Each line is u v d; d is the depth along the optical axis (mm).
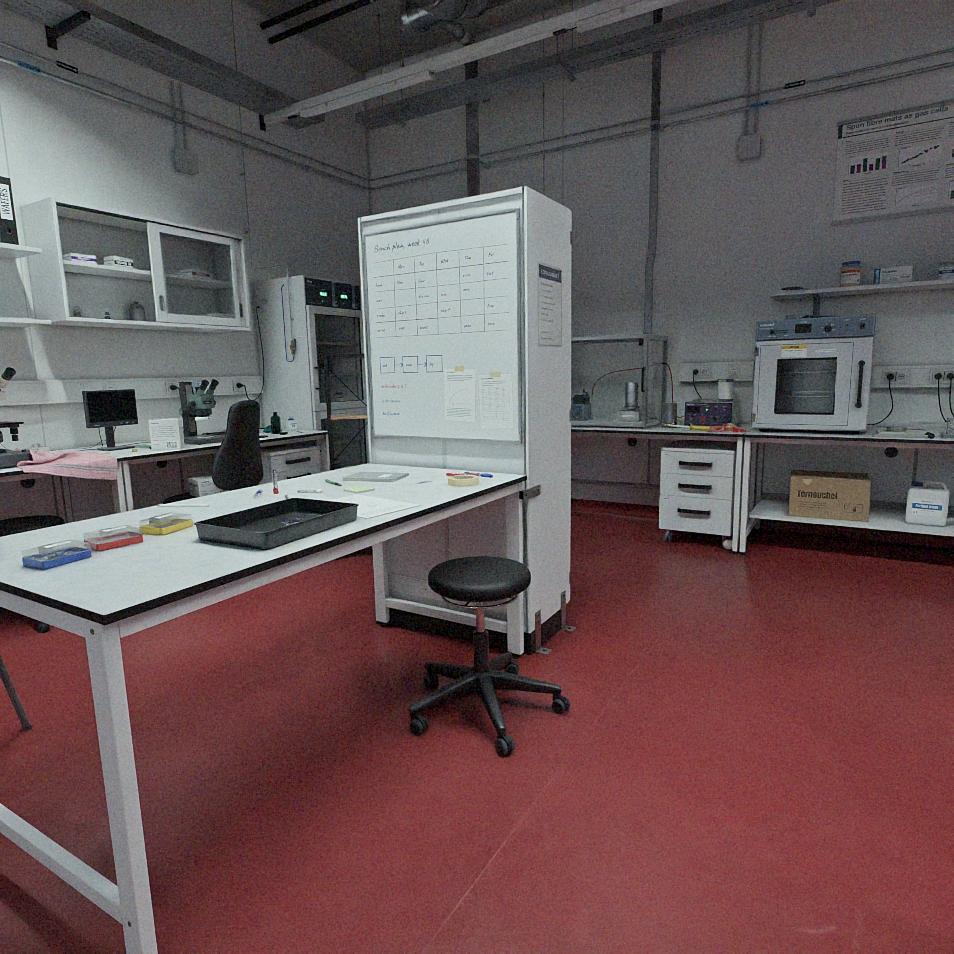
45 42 3461
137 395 3957
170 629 2905
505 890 1405
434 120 5308
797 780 1758
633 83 4453
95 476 3095
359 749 1945
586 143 4651
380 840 1564
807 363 4005
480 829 1594
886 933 1280
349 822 1629
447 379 2549
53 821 1655
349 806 1689
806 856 1485
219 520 1602
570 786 1752
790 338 3630
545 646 2645
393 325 2648
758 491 4355
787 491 4270
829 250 4002
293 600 3248
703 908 1348
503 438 2458
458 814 1650
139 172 3950
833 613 2934
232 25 4441
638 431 4045
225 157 4463
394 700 2233
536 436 2465
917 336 3836
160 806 1704
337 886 1426
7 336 3400
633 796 1706
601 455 4915
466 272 2431
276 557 1386
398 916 1344
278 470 4162
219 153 4421
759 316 4265
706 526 3988
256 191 4706
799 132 3989
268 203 4806
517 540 2446
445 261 2472
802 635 2701
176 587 1201
